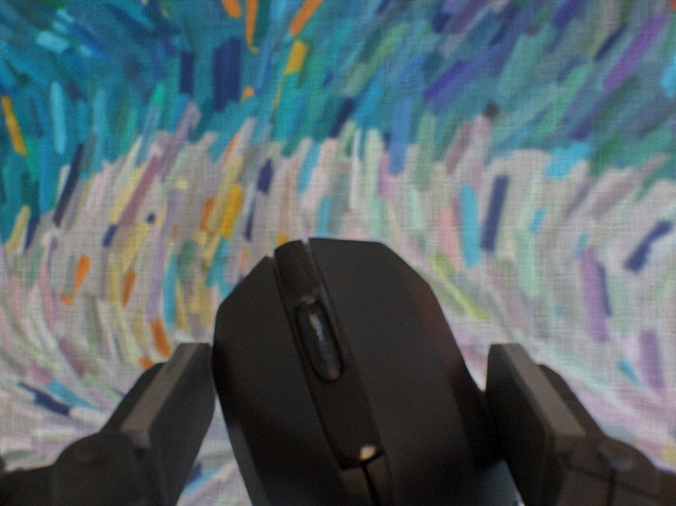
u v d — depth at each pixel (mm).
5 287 348
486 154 282
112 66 335
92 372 332
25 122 349
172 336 320
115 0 336
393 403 105
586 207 270
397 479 100
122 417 99
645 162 264
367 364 108
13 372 345
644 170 264
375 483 100
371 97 297
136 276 327
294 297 117
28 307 344
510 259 277
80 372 334
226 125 316
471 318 281
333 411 104
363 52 298
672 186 261
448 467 102
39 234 344
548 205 274
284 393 110
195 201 319
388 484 100
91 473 77
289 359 112
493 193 280
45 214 343
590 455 80
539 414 92
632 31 267
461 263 283
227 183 315
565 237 271
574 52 273
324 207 301
